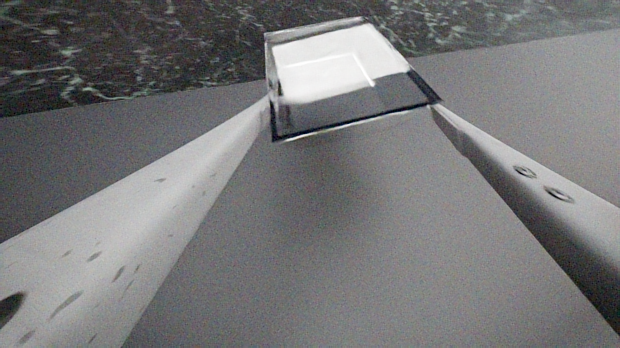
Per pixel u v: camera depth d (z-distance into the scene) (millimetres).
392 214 118
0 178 151
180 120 205
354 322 82
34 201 134
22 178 151
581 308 83
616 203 119
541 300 86
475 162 60
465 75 265
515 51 331
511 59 304
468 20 329
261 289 92
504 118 188
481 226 111
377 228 112
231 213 122
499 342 77
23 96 222
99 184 144
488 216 115
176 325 84
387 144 166
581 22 392
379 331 80
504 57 311
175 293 92
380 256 101
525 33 366
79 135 191
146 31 230
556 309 83
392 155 156
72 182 146
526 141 163
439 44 330
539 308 84
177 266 101
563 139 163
